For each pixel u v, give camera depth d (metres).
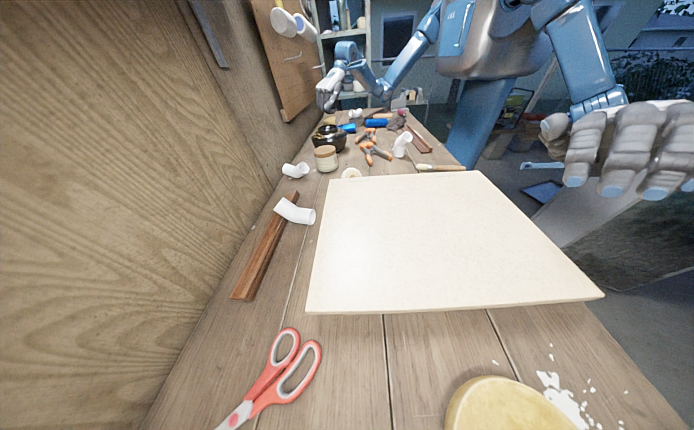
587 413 0.144
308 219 0.351
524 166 0.346
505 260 0.212
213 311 0.255
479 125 0.872
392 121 0.814
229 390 0.185
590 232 0.777
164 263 0.210
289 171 0.513
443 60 0.731
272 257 0.324
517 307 0.220
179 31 0.229
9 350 0.100
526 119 2.062
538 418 0.131
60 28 0.125
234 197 0.346
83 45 0.139
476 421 0.135
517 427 0.129
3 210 0.102
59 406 0.118
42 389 0.111
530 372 0.172
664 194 0.118
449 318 0.222
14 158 0.107
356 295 0.200
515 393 0.145
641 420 0.134
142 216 0.189
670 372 0.633
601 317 0.820
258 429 0.160
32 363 0.109
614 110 0.164
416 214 0.289
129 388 0.163
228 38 0.326
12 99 0.105
